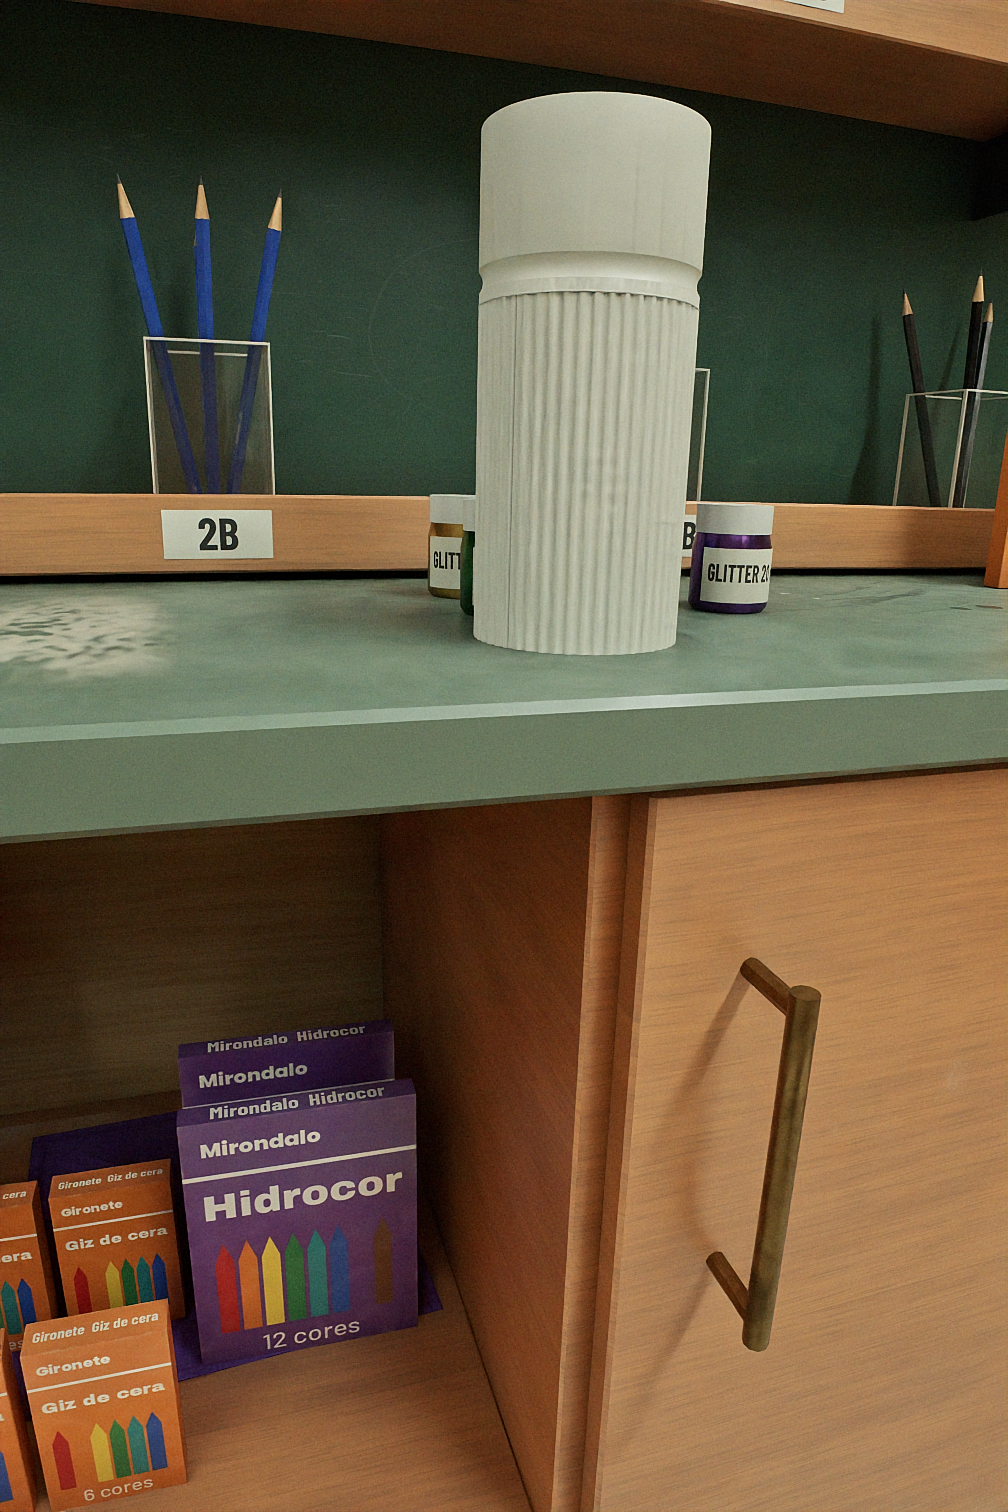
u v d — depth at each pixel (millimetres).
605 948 335
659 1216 356
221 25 568
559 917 357
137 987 714
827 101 670
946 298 765
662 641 357
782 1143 314
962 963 366
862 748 307
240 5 547
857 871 336
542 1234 403
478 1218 512
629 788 286
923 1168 394
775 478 765
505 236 314
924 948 357
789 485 770
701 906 320
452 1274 580
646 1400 384
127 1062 729
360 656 329
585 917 332
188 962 721
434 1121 609
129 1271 522
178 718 244
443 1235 606
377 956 767
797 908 333
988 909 361
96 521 499
